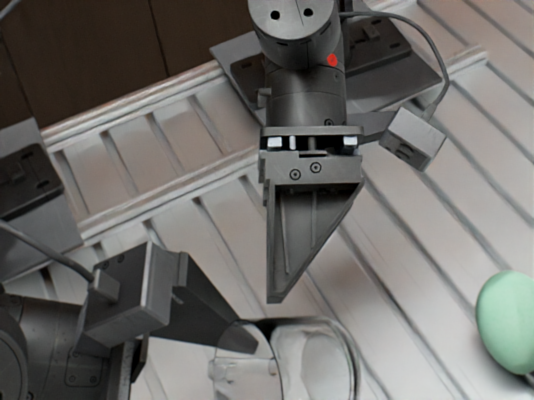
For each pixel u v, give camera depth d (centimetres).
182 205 83.9
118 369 48.8
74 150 91.0
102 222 80.4
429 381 67.7
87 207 84.7
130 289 46.2
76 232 78.9
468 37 100.8
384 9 104.9
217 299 57.4
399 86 91.1
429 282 74.9
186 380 69.4
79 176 88.0
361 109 88.8
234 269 78.9
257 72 93.2
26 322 49.2
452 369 68.4
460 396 67.8
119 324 45.8
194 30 195.0
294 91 63.9
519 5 106.5
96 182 87.1
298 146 63.0
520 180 83.1
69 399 49.1
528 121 89.3
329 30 60.0
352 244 79.9
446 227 79.4
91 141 91.9
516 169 84.3
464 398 67.2
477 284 74.4
